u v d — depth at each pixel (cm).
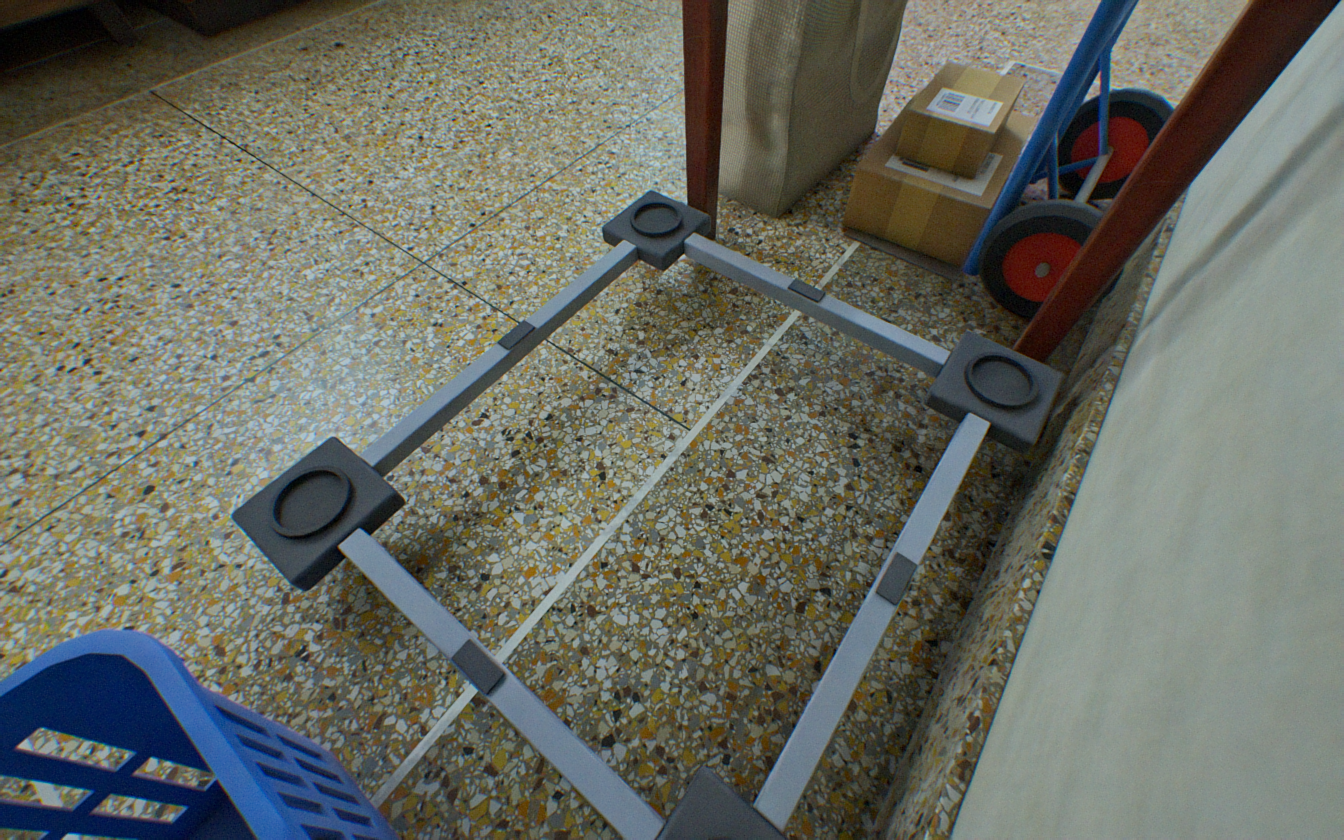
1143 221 44.1
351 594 50.9
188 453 60.0
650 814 34.3
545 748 36.4
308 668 47.3
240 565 52.6
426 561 52.6
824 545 52.8
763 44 65.1
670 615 49.3
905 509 54.8
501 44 118.2
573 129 97.6
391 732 44.4
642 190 86.7
